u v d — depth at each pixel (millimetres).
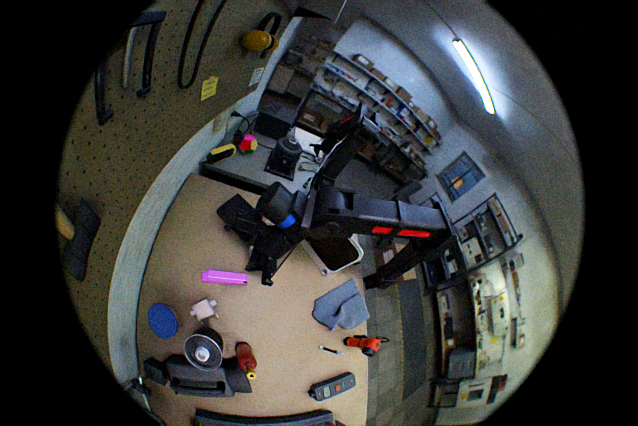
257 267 322
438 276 2331
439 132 2911
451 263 1946
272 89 3202
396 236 254
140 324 119
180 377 85
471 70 668
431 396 777
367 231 249
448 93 1946
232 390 133
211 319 263
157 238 272
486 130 1548
